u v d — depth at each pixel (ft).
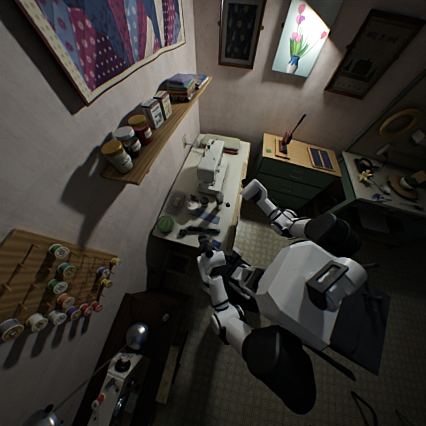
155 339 2.369
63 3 0.817
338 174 3.990
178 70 2.693
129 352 2.150
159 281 4.809
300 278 1.111
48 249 1.180
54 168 1.137
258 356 0.903
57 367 1.449
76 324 1.663
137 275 3.181
